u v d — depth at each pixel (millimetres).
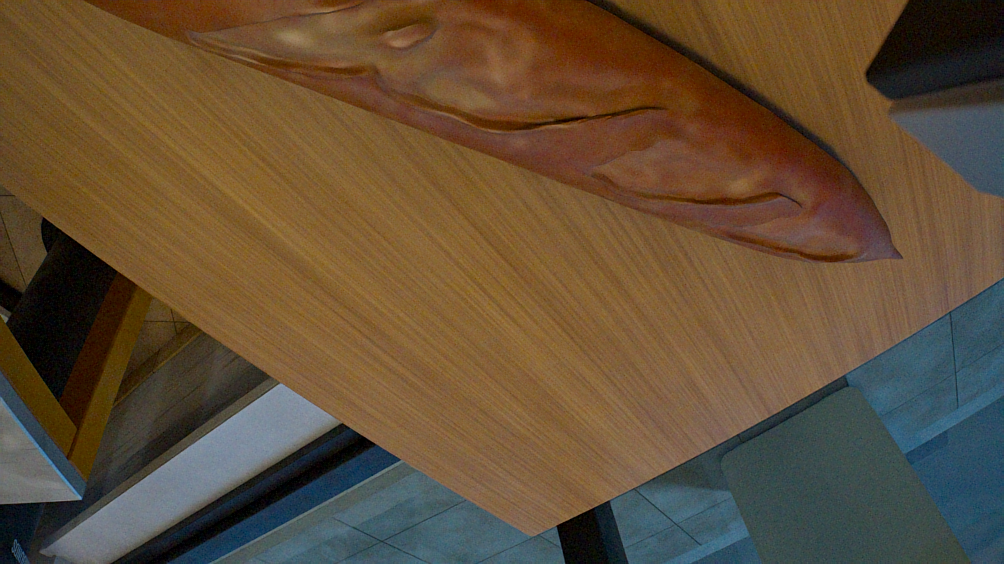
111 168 191
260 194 207
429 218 224
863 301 292
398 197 217
